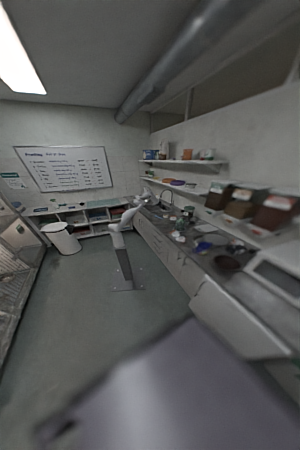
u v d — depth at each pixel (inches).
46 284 70.71
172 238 52.43
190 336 19.77
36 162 78.18
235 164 44.40
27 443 31.14
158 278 72.84
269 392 14.91
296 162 31.61
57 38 30.49
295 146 30.93
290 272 26.58
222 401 14.48
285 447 12.15
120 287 67.71
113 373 15.90
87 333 50.53
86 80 47.08
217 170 49.73
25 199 89.24
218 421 13.40
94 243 104.04
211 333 19.92
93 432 12.97
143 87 41.93
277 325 25.03
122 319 54.68
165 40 31.60
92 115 73.18
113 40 31.31
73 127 73.85
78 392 14.79
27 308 59.47
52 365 42.86
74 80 46.93
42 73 42.75
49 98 60.35
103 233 109.77
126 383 15.75
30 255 79.61
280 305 28.34
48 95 57.50
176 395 14.90
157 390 15.24
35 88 48.84
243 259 41.09
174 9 25.00
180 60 28.69
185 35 24.71
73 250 90.93
